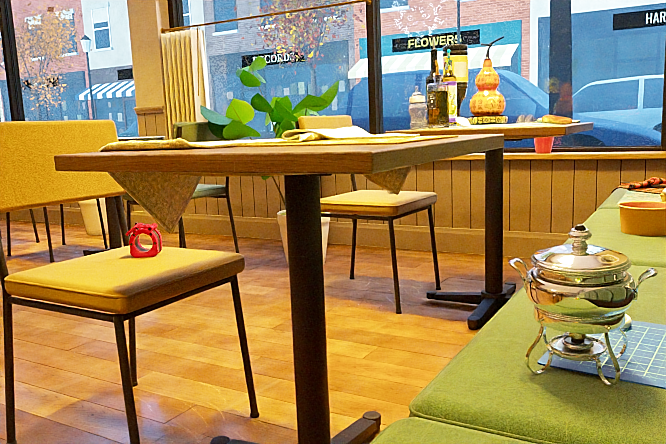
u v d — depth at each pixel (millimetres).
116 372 2023
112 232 3755
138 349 2230
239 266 1584
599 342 797
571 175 3255
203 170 937
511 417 677
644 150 3171
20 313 2737
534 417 670
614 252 756
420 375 1905
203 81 4490
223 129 3203
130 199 3382
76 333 2434
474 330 2289
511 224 3456
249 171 894
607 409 681
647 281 1185
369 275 3170
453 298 2600
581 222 3267
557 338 817
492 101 2559
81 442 1574
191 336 2346
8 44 5682
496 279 2486
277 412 1697
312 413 1283
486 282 2512
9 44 5691
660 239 1566
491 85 2578
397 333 2289
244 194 4380
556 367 797
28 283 1409
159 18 4548
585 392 724
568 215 3295
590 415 669
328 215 2646
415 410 723
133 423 1313
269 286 3032
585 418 662
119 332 1293
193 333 2380
